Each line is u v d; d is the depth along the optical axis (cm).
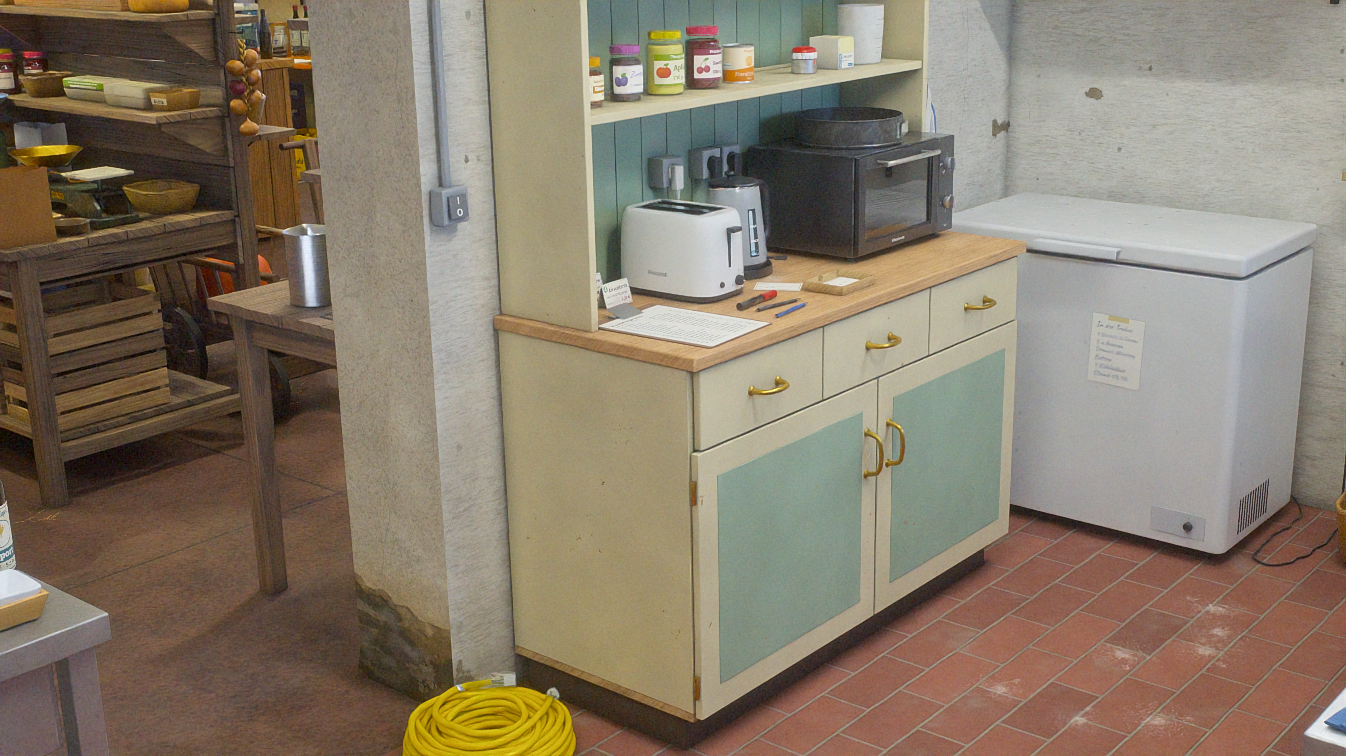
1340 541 423.6
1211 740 341.4
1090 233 432.7
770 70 393.4
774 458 337.7
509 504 357.5
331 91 335.9
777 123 408.8
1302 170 447.4
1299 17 438.6
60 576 438.2
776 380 333.1
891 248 401.1
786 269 381.2
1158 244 417.7
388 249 335.1
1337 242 445.8
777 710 357.8
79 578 436.6
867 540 372.8
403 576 358.3
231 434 552.3
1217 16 453.0
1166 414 425.6
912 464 382.5
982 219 453.9
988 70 488.7
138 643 397.4
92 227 492.5
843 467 359.1
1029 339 447.1
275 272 792.8
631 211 356.5
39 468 486.1
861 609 376.1
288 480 507.2
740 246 355.0
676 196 373.7
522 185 332.7
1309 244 436.8
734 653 338.6
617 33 357.8
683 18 374.0
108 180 564.5
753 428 330.4
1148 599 409.3
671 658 335.2
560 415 340.0
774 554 343.9
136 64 536.2
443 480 342.3
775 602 347.3
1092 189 489.9
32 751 211.0
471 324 340.8
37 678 209.7
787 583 349.7
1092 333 434.0
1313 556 433.2
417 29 316.1
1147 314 422.6
